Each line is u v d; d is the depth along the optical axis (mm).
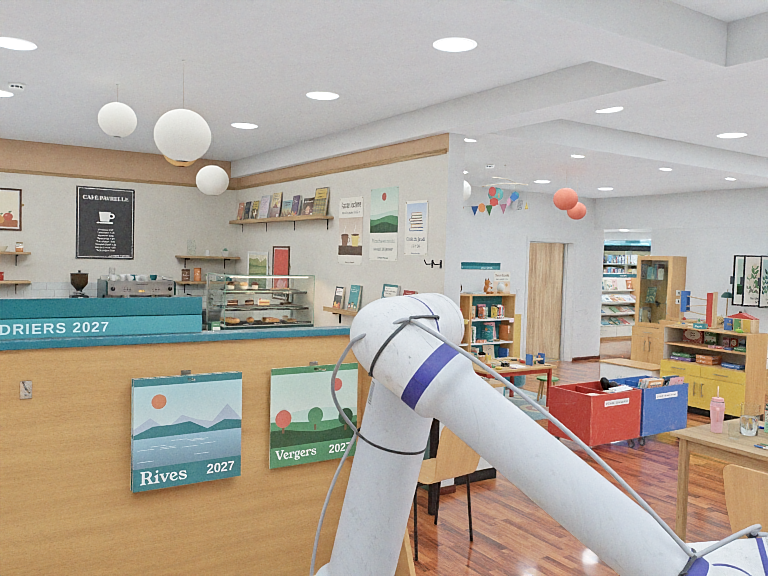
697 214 10373
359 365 2214
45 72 4316
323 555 2177
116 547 1831
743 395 7434
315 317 6655
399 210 5435
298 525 2123
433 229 5059
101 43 3666
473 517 4608
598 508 871
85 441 1775
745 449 3726
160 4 3054
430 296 1146
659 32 2825
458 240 4997
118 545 1833
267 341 2037
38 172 7239
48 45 3730
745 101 4558
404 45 3551
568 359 11832
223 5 3045
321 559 2174
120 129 4520
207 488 1959
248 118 5629
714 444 3843
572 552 4101
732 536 856
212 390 1908
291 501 2106
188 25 3331
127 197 7743
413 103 4901
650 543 851
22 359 1687
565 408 6291
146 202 7872
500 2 2381
